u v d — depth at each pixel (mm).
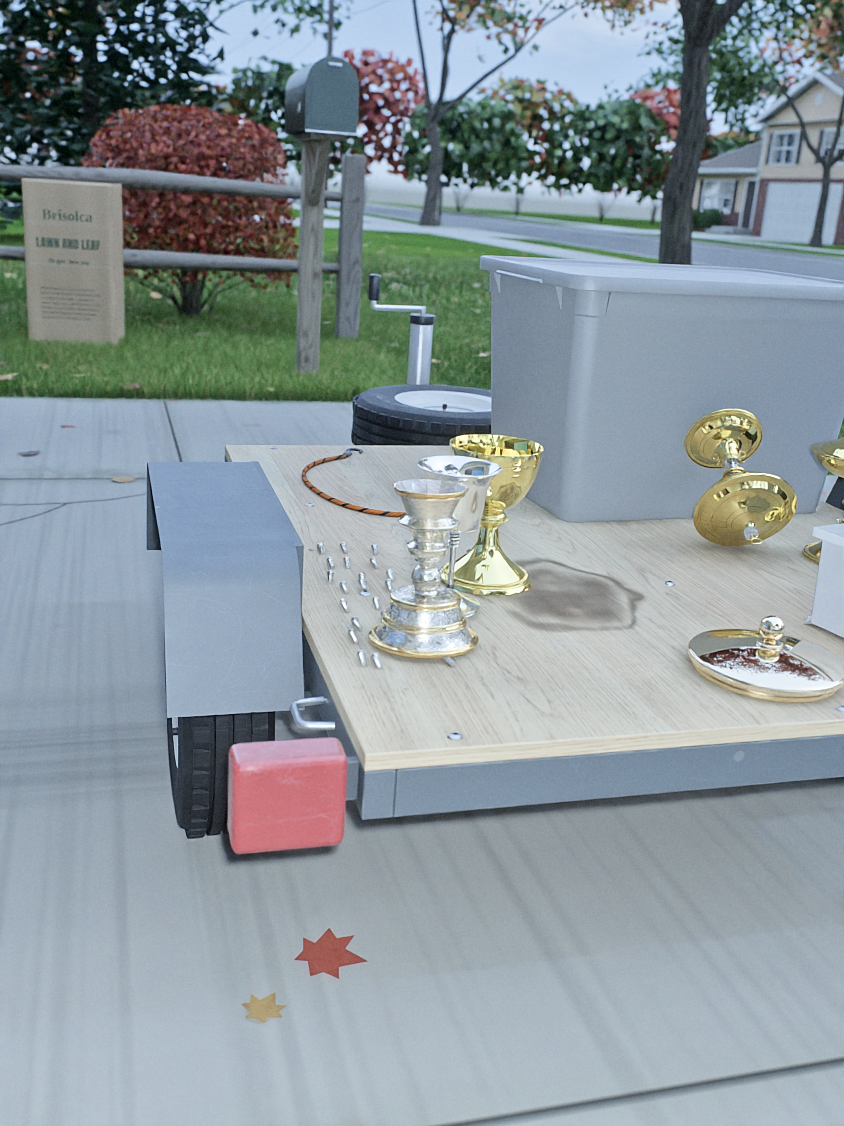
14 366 4754
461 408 2475
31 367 4807
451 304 8493
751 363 1724
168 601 1199
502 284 1848
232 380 4693
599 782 1060
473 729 1041
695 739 1073
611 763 1056
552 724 1061
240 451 2046
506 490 1361
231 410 4316
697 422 1694
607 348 1632
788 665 1165
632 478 1735
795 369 1756
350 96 4274
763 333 1710
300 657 1233
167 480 1483
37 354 4953
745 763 1100
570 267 1842
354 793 1015
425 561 1194
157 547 1718
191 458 3536
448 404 2490
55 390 4314
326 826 966
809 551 1644
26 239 5182
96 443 3647
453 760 1008
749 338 1705
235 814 941
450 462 1321
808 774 1127
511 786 1035
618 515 1754
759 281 1810
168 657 1195
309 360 4894
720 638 1229
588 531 1694
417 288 10089
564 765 1043
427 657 1174
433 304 8668
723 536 1638
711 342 1686
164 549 1221
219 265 5925
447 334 6576
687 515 1800
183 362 4918
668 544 1656
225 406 4385
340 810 966
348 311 6157
